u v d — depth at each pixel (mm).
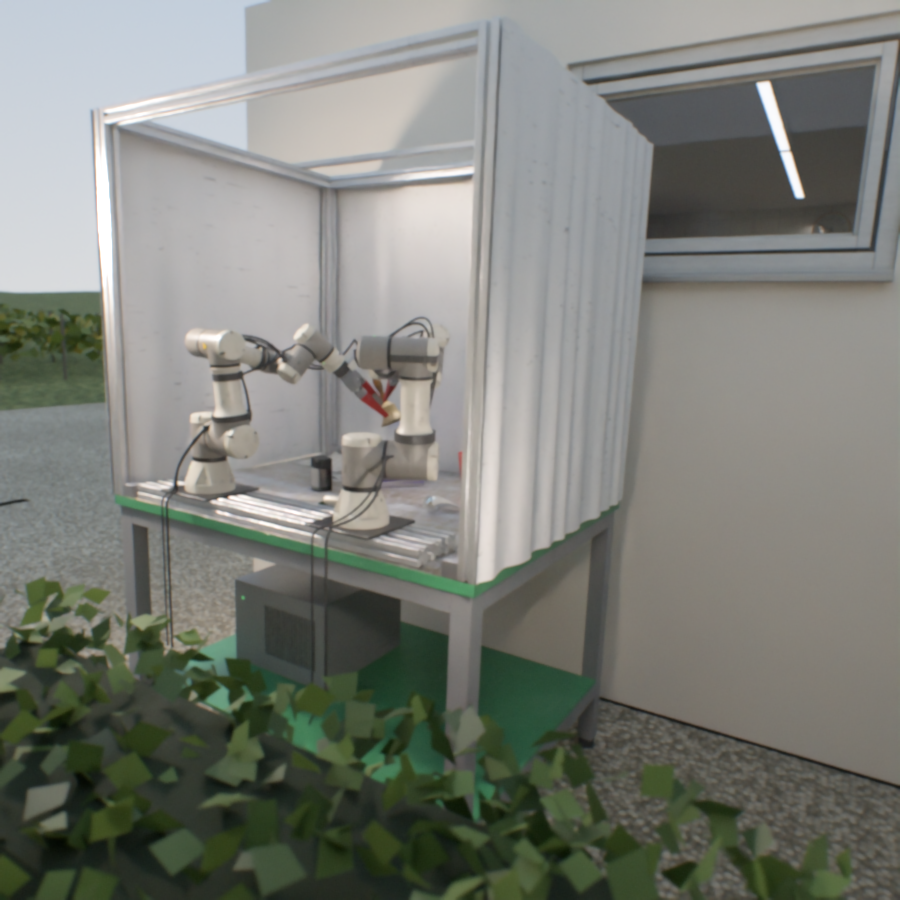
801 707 2175
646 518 2337
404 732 881
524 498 1461
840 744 2134
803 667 2156
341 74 1358
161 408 2057
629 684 2451
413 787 719
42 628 1228
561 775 656
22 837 694
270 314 2373
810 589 2115
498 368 1299
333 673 2056
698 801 627
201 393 2169
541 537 1590
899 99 1855
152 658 970
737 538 2200
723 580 2239
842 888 554
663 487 2294
